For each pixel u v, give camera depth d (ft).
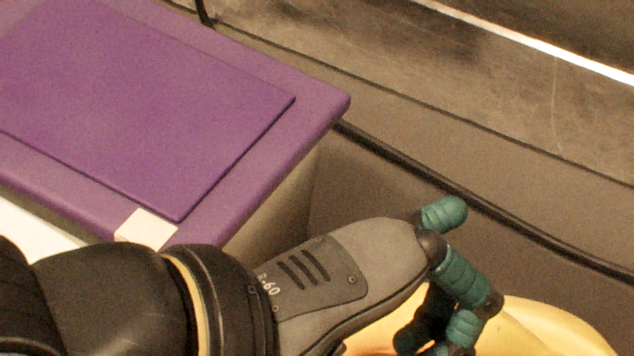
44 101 2.828
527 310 2.792
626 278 3.067
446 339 2.126
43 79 2.865
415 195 3.199
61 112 2.811
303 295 1.906
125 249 1.816
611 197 3.216
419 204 3.183
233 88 2.869
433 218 2.146
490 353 2.653
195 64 2.906
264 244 2.906
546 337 2.778
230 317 1.799
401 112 3.354
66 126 2.789
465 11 3.173
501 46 3.164
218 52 2.944
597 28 3.150
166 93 2.853
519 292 3.043
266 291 1.915
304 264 1.942
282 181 2.774
